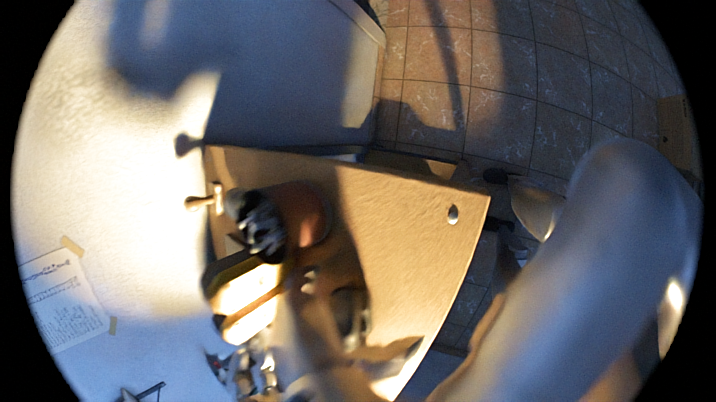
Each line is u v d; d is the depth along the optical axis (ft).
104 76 0.437
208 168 1.231
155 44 0.651
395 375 0.435
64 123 0.278
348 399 0.229
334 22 1.985
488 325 0.196
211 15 0.876
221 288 0.589
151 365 0.810
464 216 0.600
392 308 0.787
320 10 1.728
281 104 1.788
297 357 0.332
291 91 1.841
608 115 1.624
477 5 2.235
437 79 2.975
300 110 2.025
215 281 0.590
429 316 0.719
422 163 2.875
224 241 1.312
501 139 2.745
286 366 0.331
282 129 1.892
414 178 0.655
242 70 1.318
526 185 1.358
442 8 2.534
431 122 3.197
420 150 3.382
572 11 1.294
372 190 0.722
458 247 0.626
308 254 0.927
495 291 1.455
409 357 0.499
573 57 1.704
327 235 0.852
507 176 2.757
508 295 0.189
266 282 0.796
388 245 0.738
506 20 2.104
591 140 1.938
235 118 1.420
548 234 0.177
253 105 1.529
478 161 2.990
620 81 1.236
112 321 0.602
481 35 2.416
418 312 0.738
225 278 0.614
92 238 0.563
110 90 0.515
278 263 0.690
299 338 0.366
